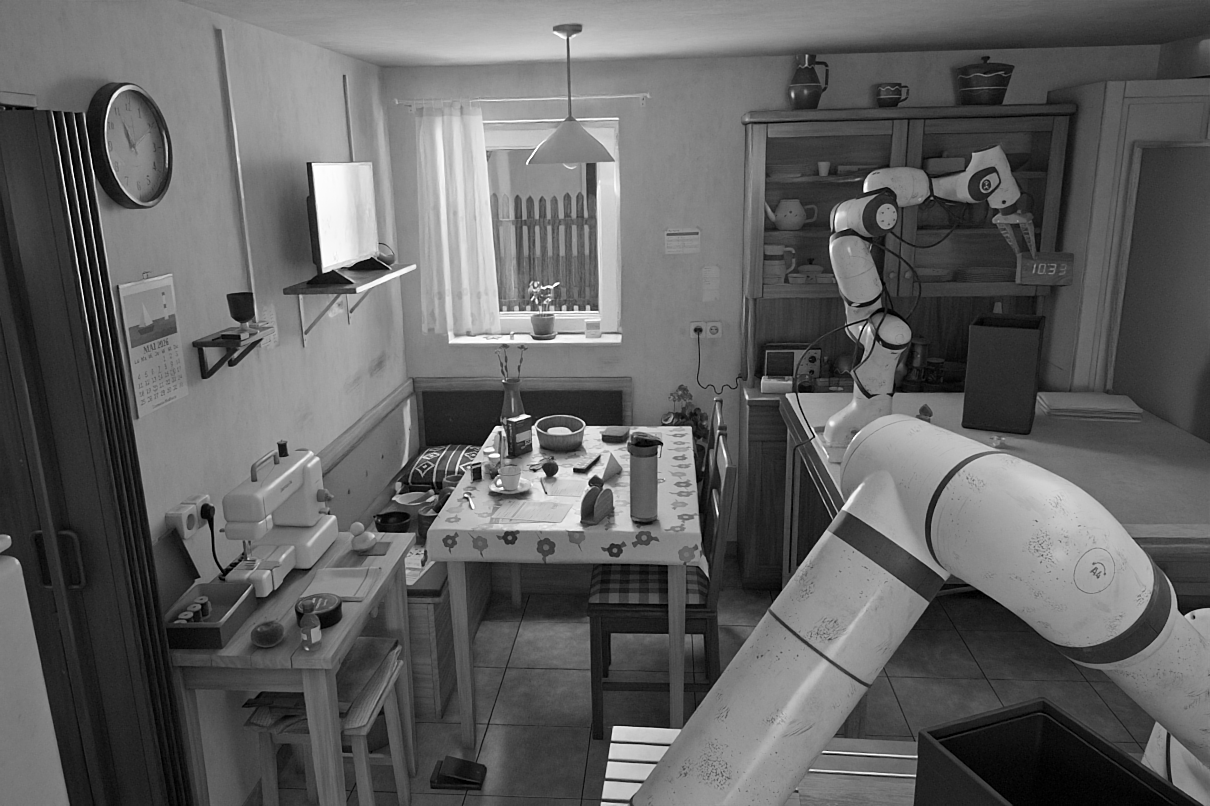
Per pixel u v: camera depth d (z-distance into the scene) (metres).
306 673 1.935
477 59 3.448
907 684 3.064
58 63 1.710
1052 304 3.460
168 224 2.087
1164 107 3.028
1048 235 3.349
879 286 2.507
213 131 2.294
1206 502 2.194
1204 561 3.427
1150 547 2.099
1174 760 1.075
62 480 1.632
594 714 2.778
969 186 2.582
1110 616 0.721
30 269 1.534
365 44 2.959
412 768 2.640
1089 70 3.468
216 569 2.309
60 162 1.495
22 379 1.556
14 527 1.659
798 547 3.621
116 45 1.890
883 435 0.889
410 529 3.288
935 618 3.497
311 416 2.925
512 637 3.424
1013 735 1.136
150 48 2.014
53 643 1.718
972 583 0.773
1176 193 2.796
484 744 2.795
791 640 0.837
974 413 2.800
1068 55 3.460
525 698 3.031
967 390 2.794
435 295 3.795
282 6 2.235
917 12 2.541
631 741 1.614
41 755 0.760
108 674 1.734
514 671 3.194
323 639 1.962
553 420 3.401
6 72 1.575
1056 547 0.699
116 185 1.834
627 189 3.718
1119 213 3.126
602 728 2.792
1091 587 0.703
